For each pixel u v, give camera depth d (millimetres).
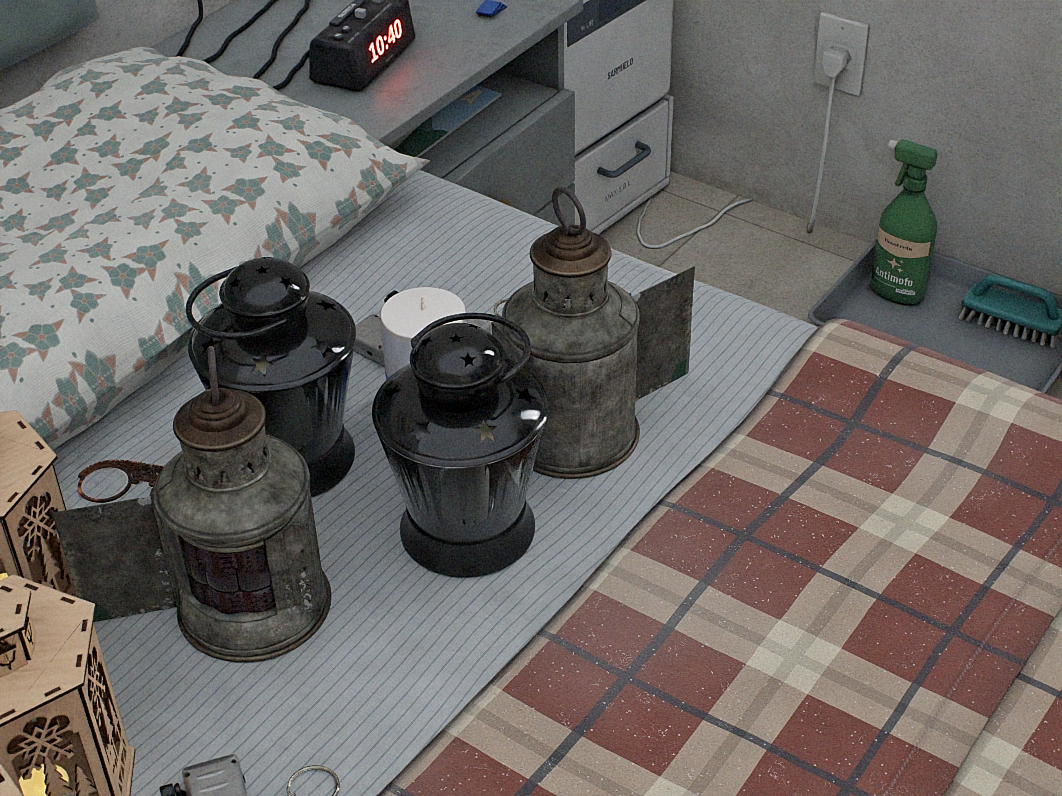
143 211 1489
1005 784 1121
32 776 1124
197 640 1233
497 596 1271
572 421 1335
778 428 1406
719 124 2690
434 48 2025
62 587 1283
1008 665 1194
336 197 1577
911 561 1276
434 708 1187
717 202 2735
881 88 2461
